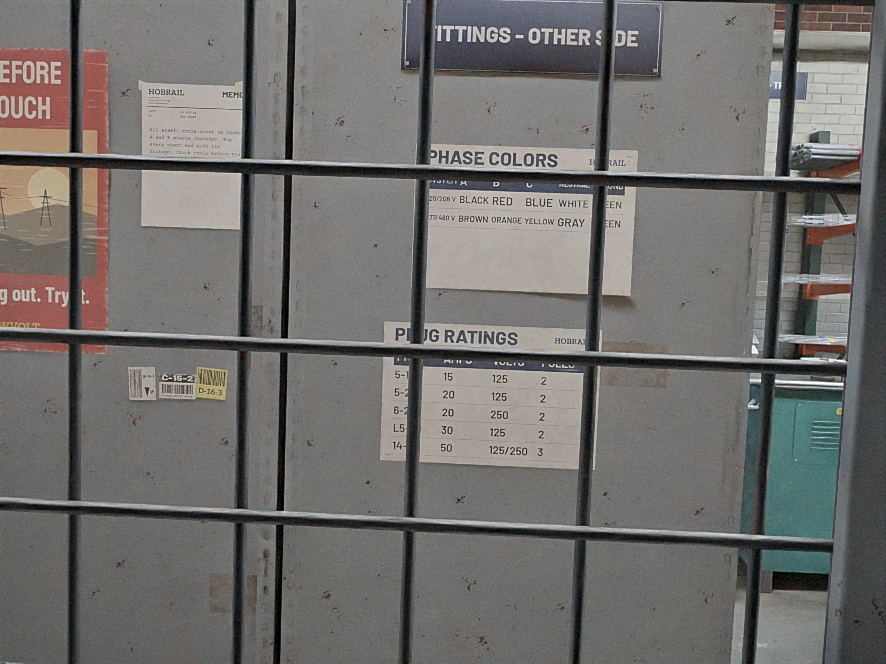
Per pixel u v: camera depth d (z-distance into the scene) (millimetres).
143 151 1605
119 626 1681
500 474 1625
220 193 1605
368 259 1604
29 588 1683
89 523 1667
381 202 1595
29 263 1632
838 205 5919
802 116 5976
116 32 1591
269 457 1639
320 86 1583
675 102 1558
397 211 1595
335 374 1623
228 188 1604
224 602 1668
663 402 1601
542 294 1595
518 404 1612
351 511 1643
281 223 1603
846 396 126
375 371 1620
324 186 1597
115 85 1599
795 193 6019
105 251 1623
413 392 149
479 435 1620
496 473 1625
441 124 1579
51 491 1665
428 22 144
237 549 152
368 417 1627
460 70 1568
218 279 1619
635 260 1583
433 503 1635
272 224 1604
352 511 1643
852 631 125
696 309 1585
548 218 1583
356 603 1657
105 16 1590
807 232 5924
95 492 1662
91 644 1686
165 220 1614
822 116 5970
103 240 1622
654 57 1552
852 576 124
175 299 1625
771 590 3432
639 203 1574
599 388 1604
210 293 1622
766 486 148
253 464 1644
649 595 1631
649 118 1562
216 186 1605
